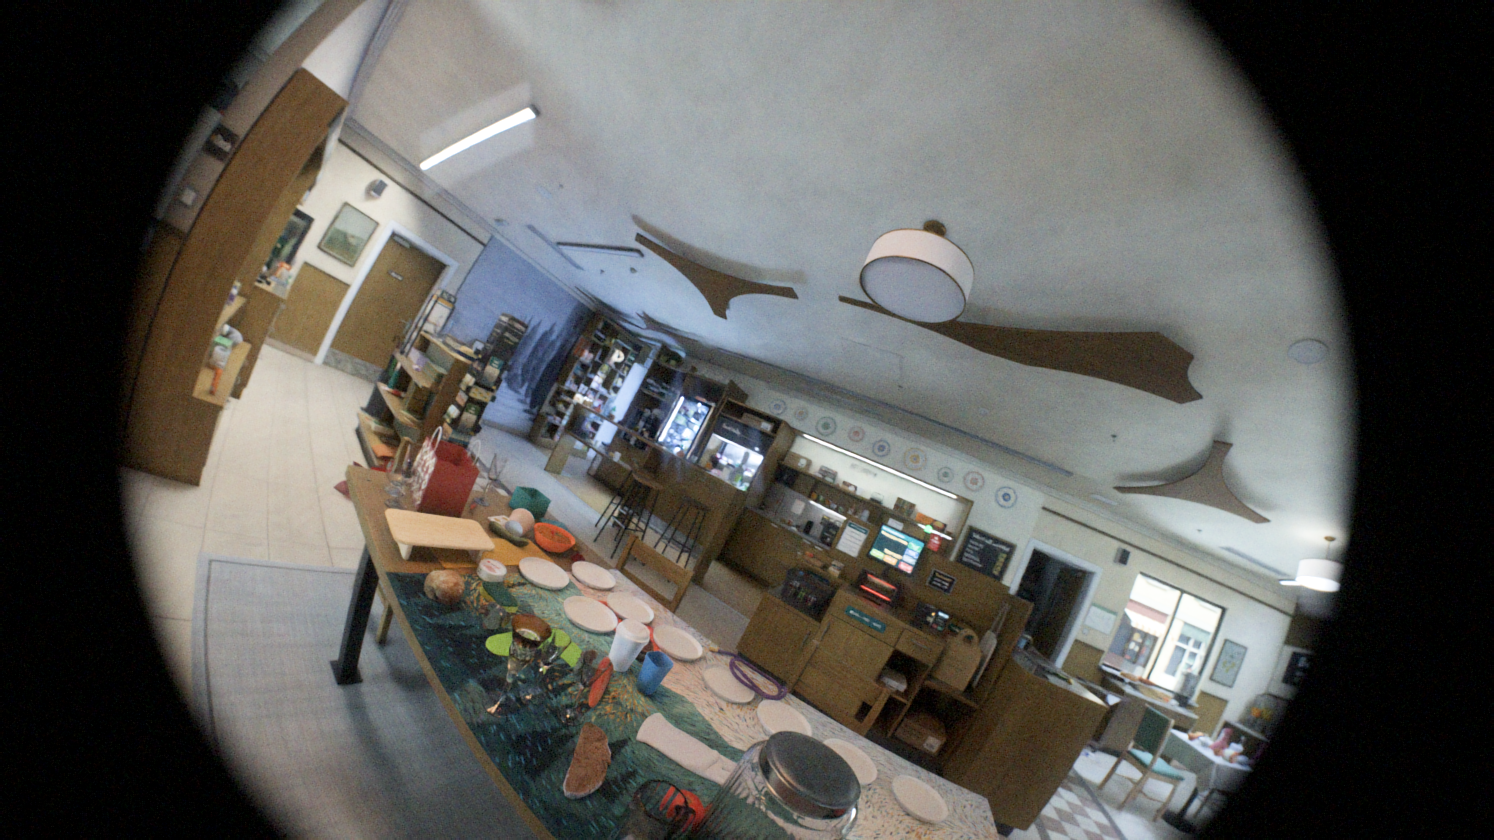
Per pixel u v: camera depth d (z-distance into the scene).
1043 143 0.990
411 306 4.400
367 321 3.952
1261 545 2.074
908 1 0.774
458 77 1.792
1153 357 1.417
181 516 0.752
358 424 2.741
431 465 1.055
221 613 0.653
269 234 1.565
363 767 0.639
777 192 2.009
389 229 3.658
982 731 1.683
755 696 1.006
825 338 3.696
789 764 0.405
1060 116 0.862
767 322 4.007
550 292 6.094
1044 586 5.379
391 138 2.948
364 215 3.331
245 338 1.664
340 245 3.232
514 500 1.517
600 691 0.710
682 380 7.228
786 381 5.926
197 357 0.854
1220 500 1.948
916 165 1.402
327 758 0.579
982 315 2.130
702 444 5.803
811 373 4.961
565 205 3.271
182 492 0.829
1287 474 1.271
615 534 4.218
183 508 0.786
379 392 3.286
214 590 0.688
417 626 0.611
